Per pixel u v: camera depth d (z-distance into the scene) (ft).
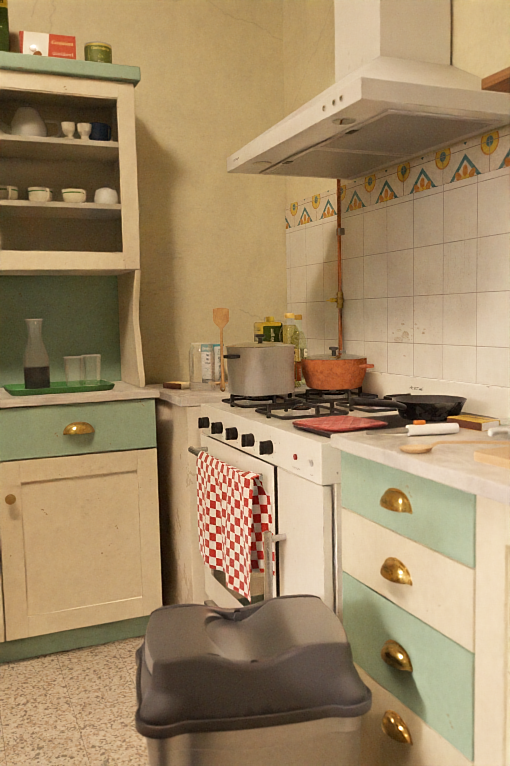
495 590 3.856
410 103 5.424
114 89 8.147
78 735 6.540
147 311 9.571
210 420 7.682
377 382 8.023
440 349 7.110
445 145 6.797
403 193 7.522
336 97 5.585
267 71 9.949
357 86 5.295
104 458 7.986
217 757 4.061
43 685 7.450
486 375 6.514
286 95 10.009
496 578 3.843
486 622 3.938
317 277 9.409
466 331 6.733
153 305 9.596
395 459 4.526
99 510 8.038
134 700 7.117
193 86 9.566
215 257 9.876
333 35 8.731
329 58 8.852
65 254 8.086
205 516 7.138
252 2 9.787
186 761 4.052
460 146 6.651
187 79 9.527
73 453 7.850
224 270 9.941
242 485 6.267
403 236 7.578
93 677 7.593
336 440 5.223
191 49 9.516
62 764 6.118
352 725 4.160
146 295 9.549
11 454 7.600
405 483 4.583
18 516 7.679
